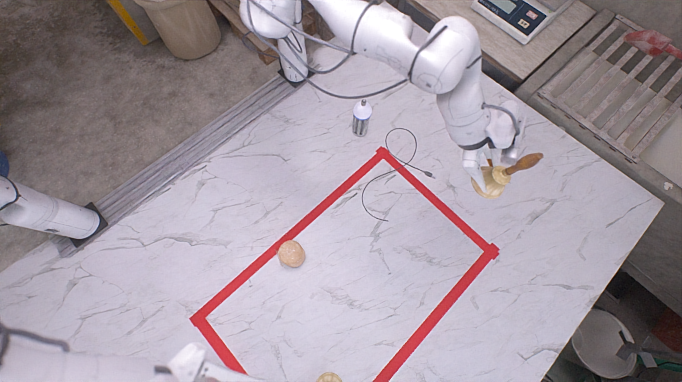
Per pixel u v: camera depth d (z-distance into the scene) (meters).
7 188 0.663
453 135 0.529
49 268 0.907
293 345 0.844
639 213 0.995
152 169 0.990
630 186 1.028
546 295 0.901
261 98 1.118
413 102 1.135
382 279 0.909
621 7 1.297
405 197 1.002
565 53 1.237
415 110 1.123
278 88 1.148
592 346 1.470
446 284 0.907
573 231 0.971
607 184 1.030
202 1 1.892
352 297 0.890
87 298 0.879
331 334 0.855
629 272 1.370
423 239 0.954
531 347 0.852
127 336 0.846
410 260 0.930
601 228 0.976
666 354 1.056
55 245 0.930
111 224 0.943
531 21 1.234
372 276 0.912
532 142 1.083
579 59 1.217
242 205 0.984
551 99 1.142
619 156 1.075
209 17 1.986
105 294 0.883
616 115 1.126
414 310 0.880
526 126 1.106
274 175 1.022
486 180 0.661
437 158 1.055
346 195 1.001
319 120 1.101
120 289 0.889
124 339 0.843
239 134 1.076
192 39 1.965
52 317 0.861
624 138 1.092
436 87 0.413
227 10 2.145
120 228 0.951
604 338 1.423
